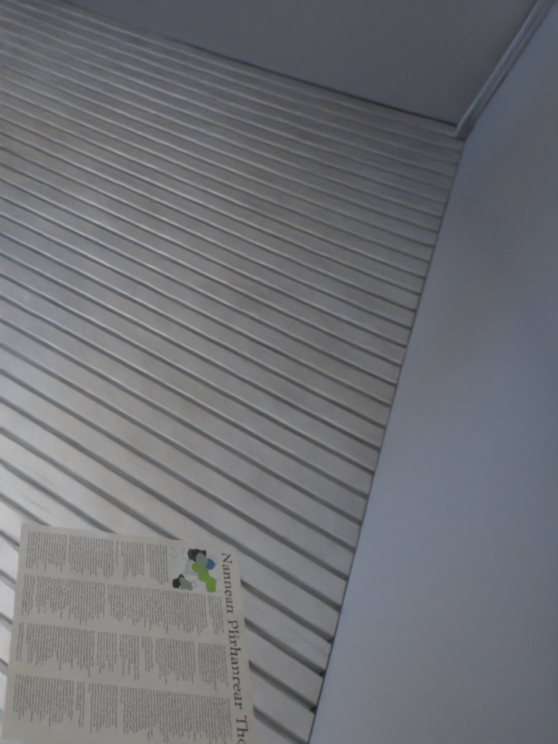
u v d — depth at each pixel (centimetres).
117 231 76.3
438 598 36.4
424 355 59.4
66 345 66.0
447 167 83.0
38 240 75.2
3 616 50.7
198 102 92.1
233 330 68.2
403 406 58.5
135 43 101.2
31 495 56.2
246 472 57.8
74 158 84.4
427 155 84.8
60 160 85.0
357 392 63.9
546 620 27.1
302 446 59.5
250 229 76.7
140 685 47.5
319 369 64.8
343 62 90.5
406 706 34.5
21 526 54.5
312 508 55.9
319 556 53.4
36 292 70.7
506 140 66.9
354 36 87.7
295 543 54.1
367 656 42.1
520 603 29.2
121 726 45.9
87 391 62.8
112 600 51.0
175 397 62.4
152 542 53.8
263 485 57.1
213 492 56.6
